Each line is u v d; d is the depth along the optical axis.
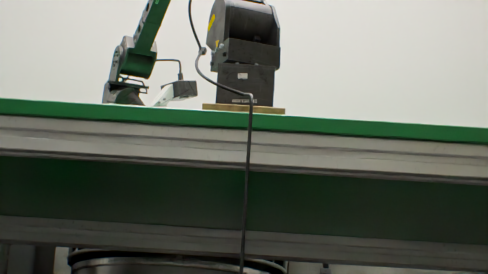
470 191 2.185
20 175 2.275
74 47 2.799
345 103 2.777
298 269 3.687
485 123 2.771
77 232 2.655
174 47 2.802
